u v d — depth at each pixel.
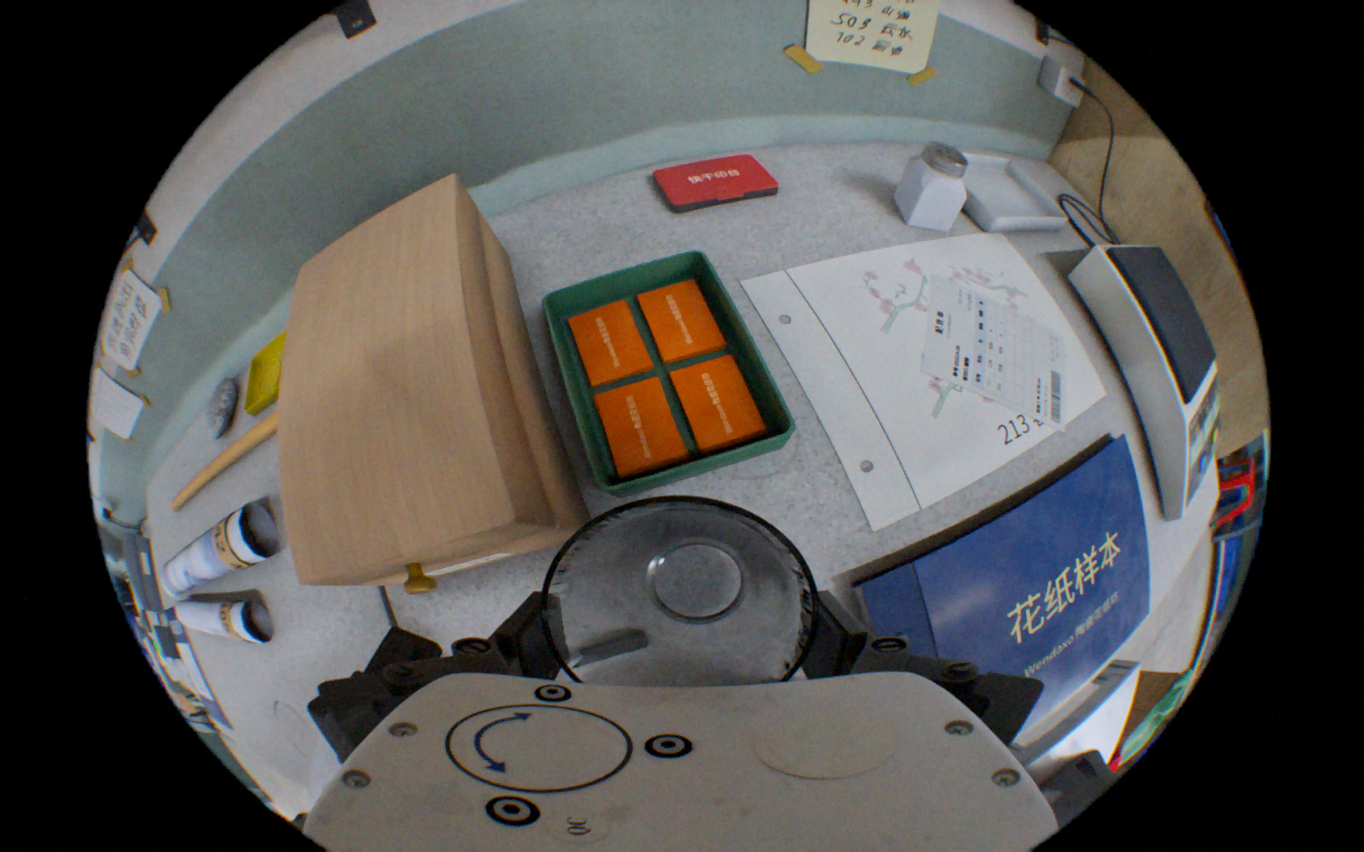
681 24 0.191
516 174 0.326
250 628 0.222
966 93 0.266
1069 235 0.323
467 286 0.202
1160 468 0.219
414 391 0.180
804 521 0.265
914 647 0.214
